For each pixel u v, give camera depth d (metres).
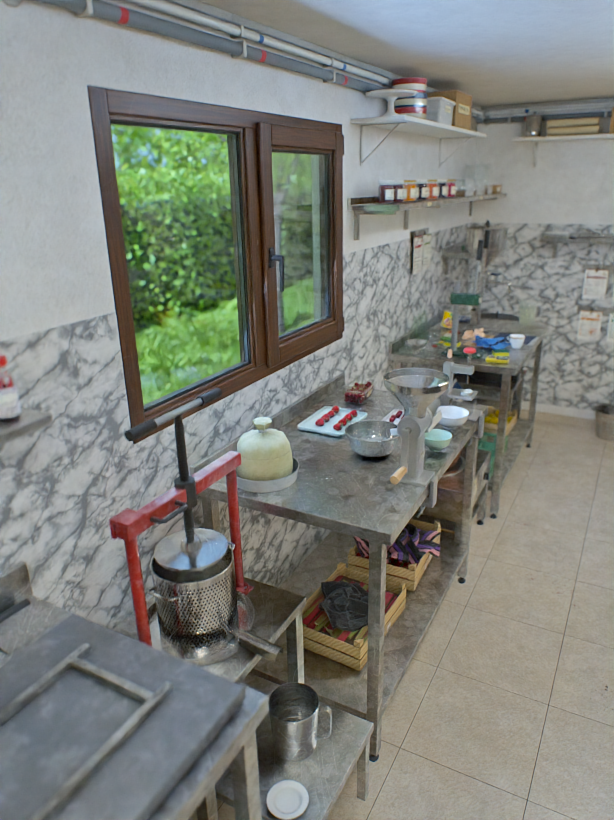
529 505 3.617
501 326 3.996
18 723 1.072
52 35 1.341
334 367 2.876
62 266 1.458
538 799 1.895
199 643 1.640
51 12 1.330
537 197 4.397
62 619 1.387
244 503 1.925
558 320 4.590
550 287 4.544
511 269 4.636
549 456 4.246
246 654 1.661
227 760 1.064
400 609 2.414
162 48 1.633
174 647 1.658
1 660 1.268
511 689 2.314
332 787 1.630
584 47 2.425
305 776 1.663
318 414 2.571
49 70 1.348
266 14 1.869
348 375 3.033
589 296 4.404
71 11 1.373
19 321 1.378
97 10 1.380
